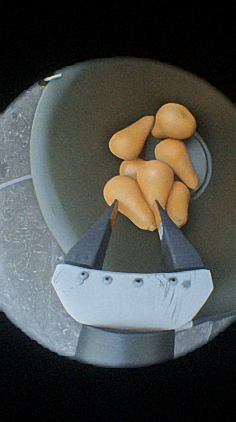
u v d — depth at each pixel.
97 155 0.210
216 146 0.121
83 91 0.082
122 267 0.143
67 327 0.195
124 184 0.181
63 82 0.053
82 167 0.195
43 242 0.385
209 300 0.051
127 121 0.183
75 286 0.052
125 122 0.184
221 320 0.230
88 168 0.206
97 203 0.216
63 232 0.164
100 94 0.097
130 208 0.167
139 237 0.191
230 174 0.097
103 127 0.172
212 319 0.279
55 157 0.149
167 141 0.163
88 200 0.206
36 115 0.082
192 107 0.092
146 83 0.076
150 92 0.097
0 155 0.306
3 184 0.424
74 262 0.076
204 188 0.203
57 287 0.051
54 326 0.176
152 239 0.182
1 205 0.362
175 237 0.093
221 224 0.098
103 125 0.168
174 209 0.163
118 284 0.054
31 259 0.311
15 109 0.192
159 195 0.172
